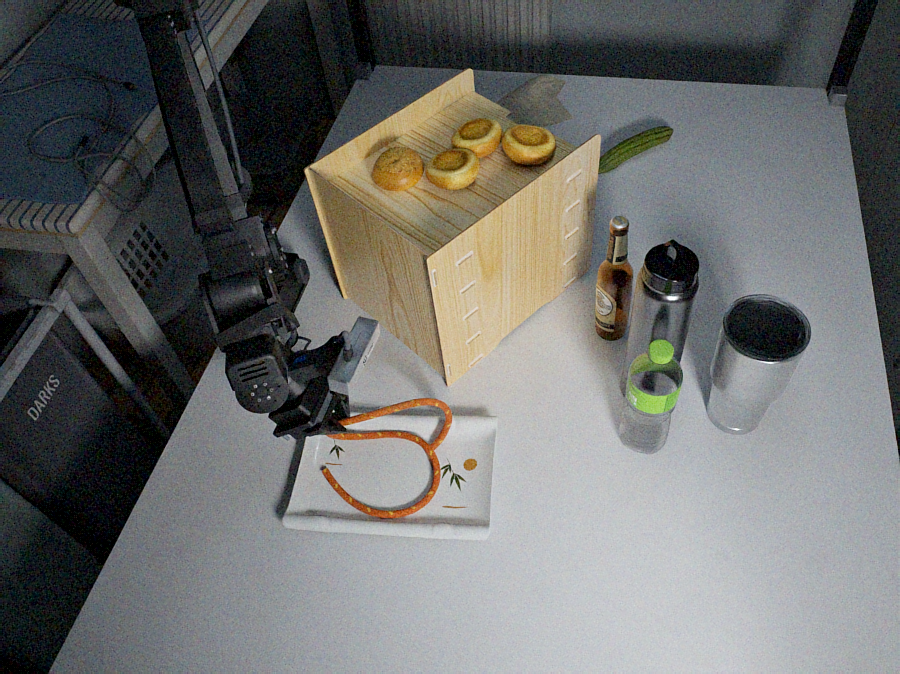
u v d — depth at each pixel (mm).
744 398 925
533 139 1027
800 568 892
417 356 1144
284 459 1050
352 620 901
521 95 1520
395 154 1030
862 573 882
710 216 1277
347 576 936
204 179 835
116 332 1686
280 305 825
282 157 2303
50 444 1268
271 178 2074
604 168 1353
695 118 1447
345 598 919
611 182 1353
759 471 975
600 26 2033
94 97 1399
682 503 957
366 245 1024
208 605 928
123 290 1342
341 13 2164
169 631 912
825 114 1421
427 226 985
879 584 872
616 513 957
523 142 1019
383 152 1044
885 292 1488
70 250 1246
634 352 969
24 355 1152
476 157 1009
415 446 1038
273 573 947
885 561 888
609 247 997
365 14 1563
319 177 1006
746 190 1309
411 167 1020
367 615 903
